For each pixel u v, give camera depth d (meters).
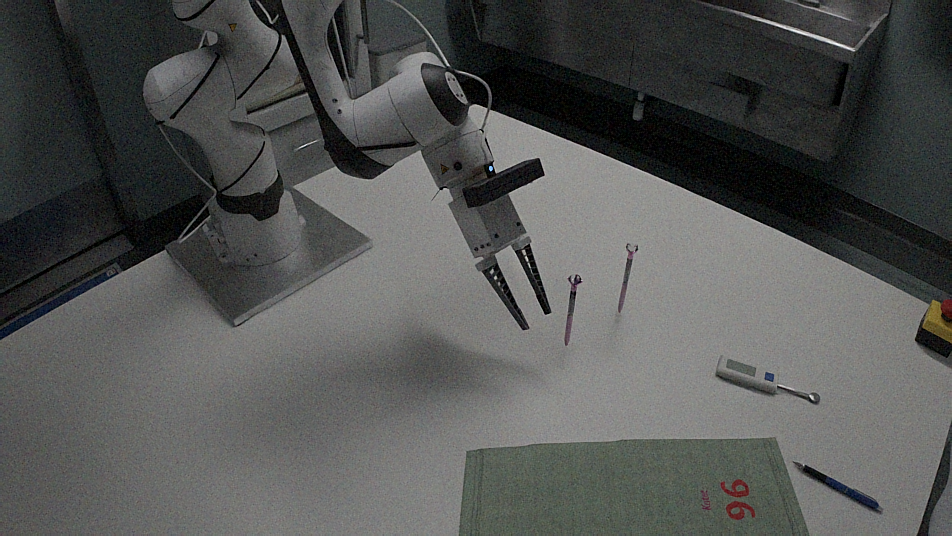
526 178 0.786
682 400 0.837
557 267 1.072
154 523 0.677
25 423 0.781
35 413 0.797
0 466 0.718
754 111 2.272
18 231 2.098
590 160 1.377
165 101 0.811
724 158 2.937
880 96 2.231
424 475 0.748
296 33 0.670
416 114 0.695
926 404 0.808
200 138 0.891
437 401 0.841
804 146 2.186
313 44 0.680
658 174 2.825
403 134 0.708
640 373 0.879
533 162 0.795
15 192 2.028
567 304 0.997
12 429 0.770
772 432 0.787
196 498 0.709
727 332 0.942
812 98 1.998
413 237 1.143
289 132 2.135
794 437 0.779
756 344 0.920
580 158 1.384
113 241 2.421
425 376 0.877
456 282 1.041
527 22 2.866
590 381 0.868
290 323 0.961
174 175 2.392
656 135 3.149
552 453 0.768
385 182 1.301
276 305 0.995
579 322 0.964
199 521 0.684
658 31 2.309
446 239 1.138
